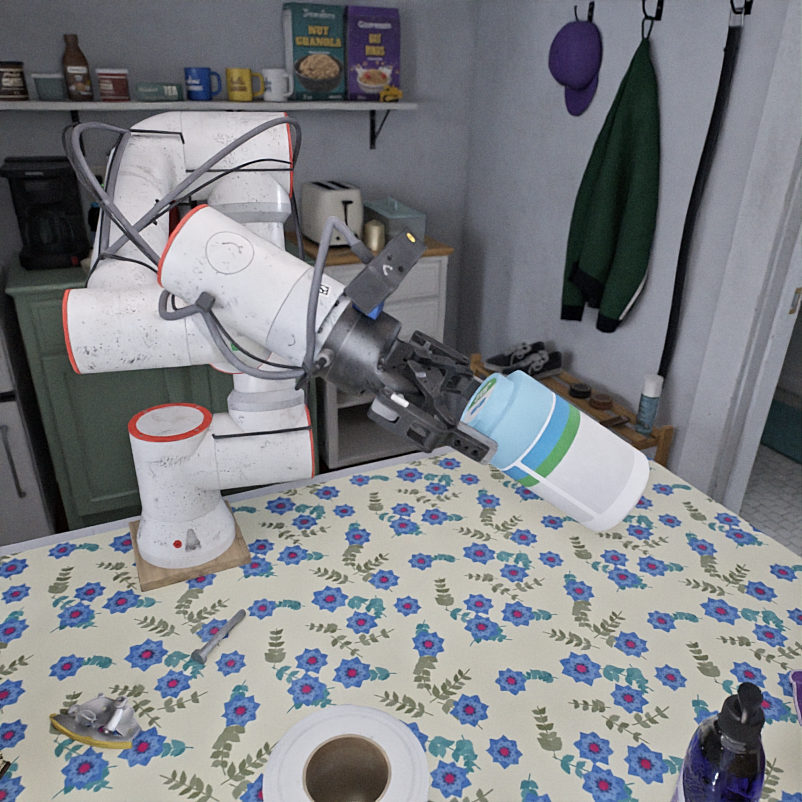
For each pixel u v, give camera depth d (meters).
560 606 0.981
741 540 1.131
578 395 2.156
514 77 2.376
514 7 2.311
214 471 0.972
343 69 2.308
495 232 2.652
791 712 0.826
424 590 1.005
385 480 1.271
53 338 1.921
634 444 1.925
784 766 0.761
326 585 1.010
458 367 0.607
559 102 2.184
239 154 0.896
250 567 1.043
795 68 1.448
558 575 1.042
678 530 1.152
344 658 0.886
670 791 0.732
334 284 0.553
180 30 2.146
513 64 2.369
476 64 2.576
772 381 1.775
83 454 2.097
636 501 0.549
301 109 2.196
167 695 0.828
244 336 0.603
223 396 2.210
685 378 1.899
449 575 1.036
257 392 0.978
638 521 1.172
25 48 2.000
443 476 1.288
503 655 0.897
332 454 2.519
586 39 1.945
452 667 0.877
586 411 2.102
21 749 0.759
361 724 0.676
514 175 2.474
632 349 2.071
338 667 0.873
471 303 2.915
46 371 1.942
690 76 1.717
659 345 1.967
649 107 1.799
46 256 1.966
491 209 2.650
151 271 0.667
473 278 2.865
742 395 1.744
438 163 2.703
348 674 0.863
